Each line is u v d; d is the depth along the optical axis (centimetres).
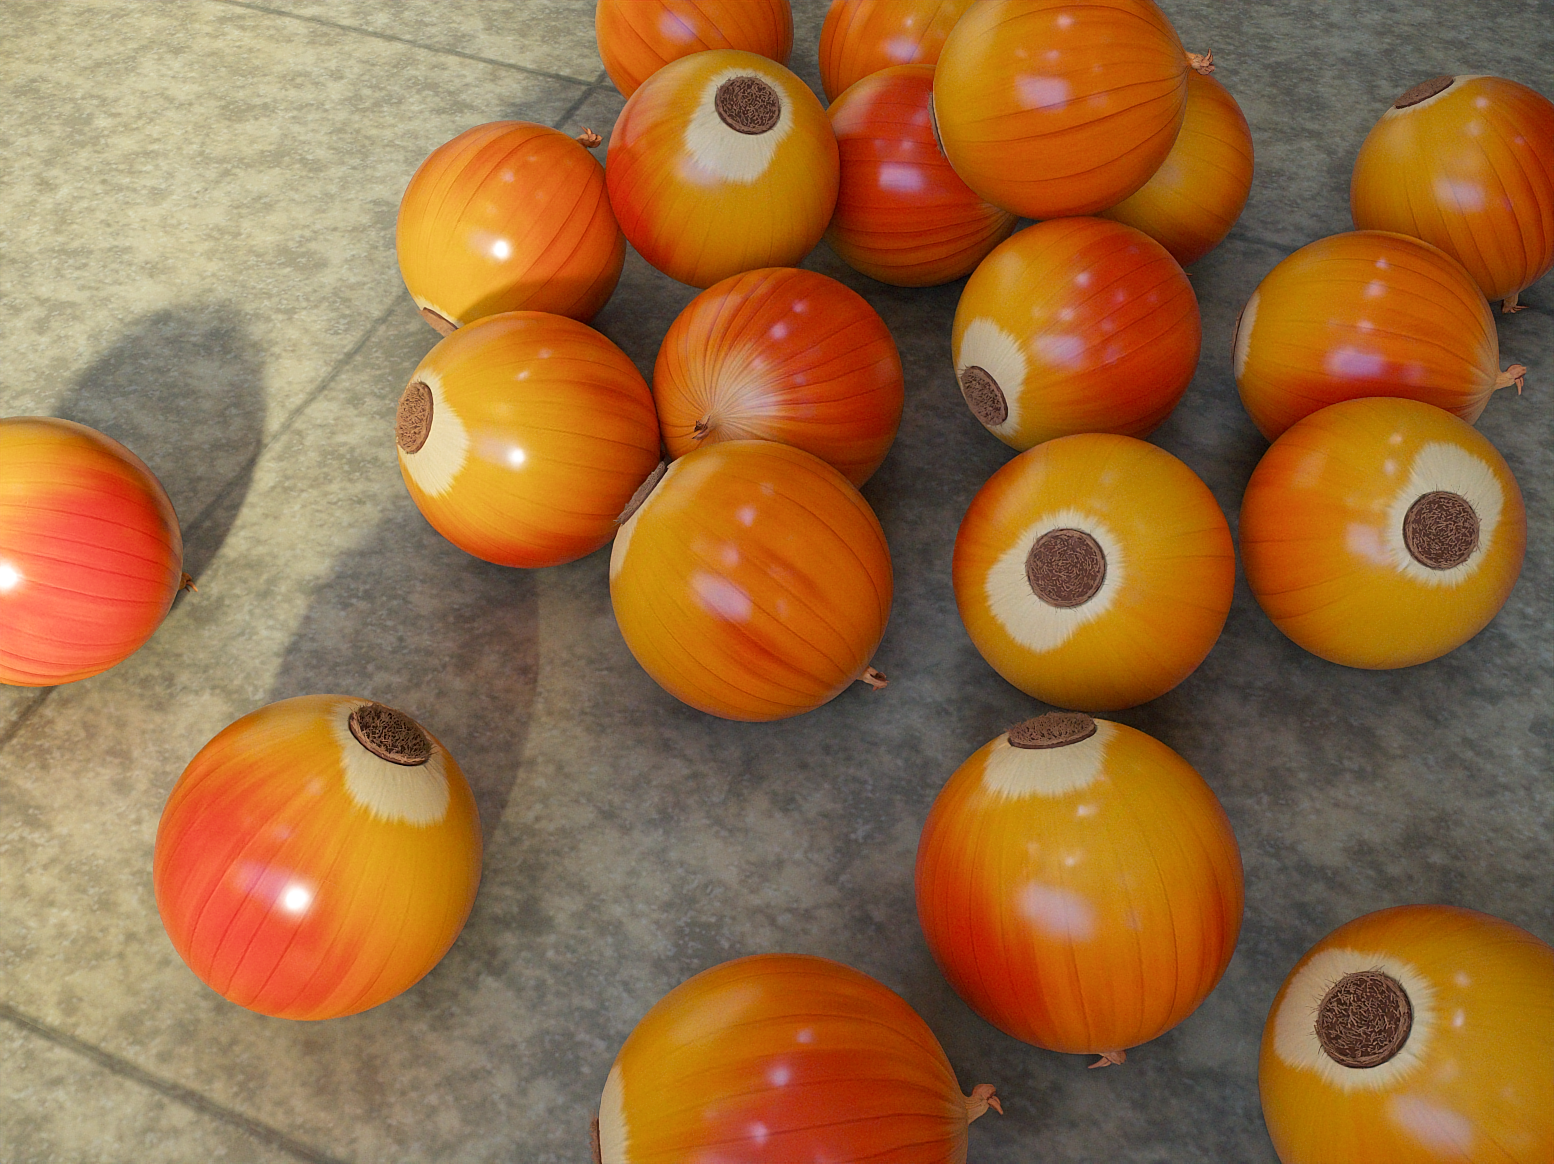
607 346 49.7
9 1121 40.9
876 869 45.4
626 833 46.3
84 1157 40.3
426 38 74.2
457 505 48.2
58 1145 40.5
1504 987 34.0
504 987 43.2
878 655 50.4
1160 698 49.1
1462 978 34.2
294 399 58.4
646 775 47.6
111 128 69.9
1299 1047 35.5
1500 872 45.0
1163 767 38.3
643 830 46.3
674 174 52.4
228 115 70.4
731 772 47.6
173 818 38.7
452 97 71.0
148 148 68.9
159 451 56.8
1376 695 49.1
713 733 48.5
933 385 58.4
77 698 49.7
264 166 67.9
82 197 66.7
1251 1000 42.6
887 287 62.0
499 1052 42.0
